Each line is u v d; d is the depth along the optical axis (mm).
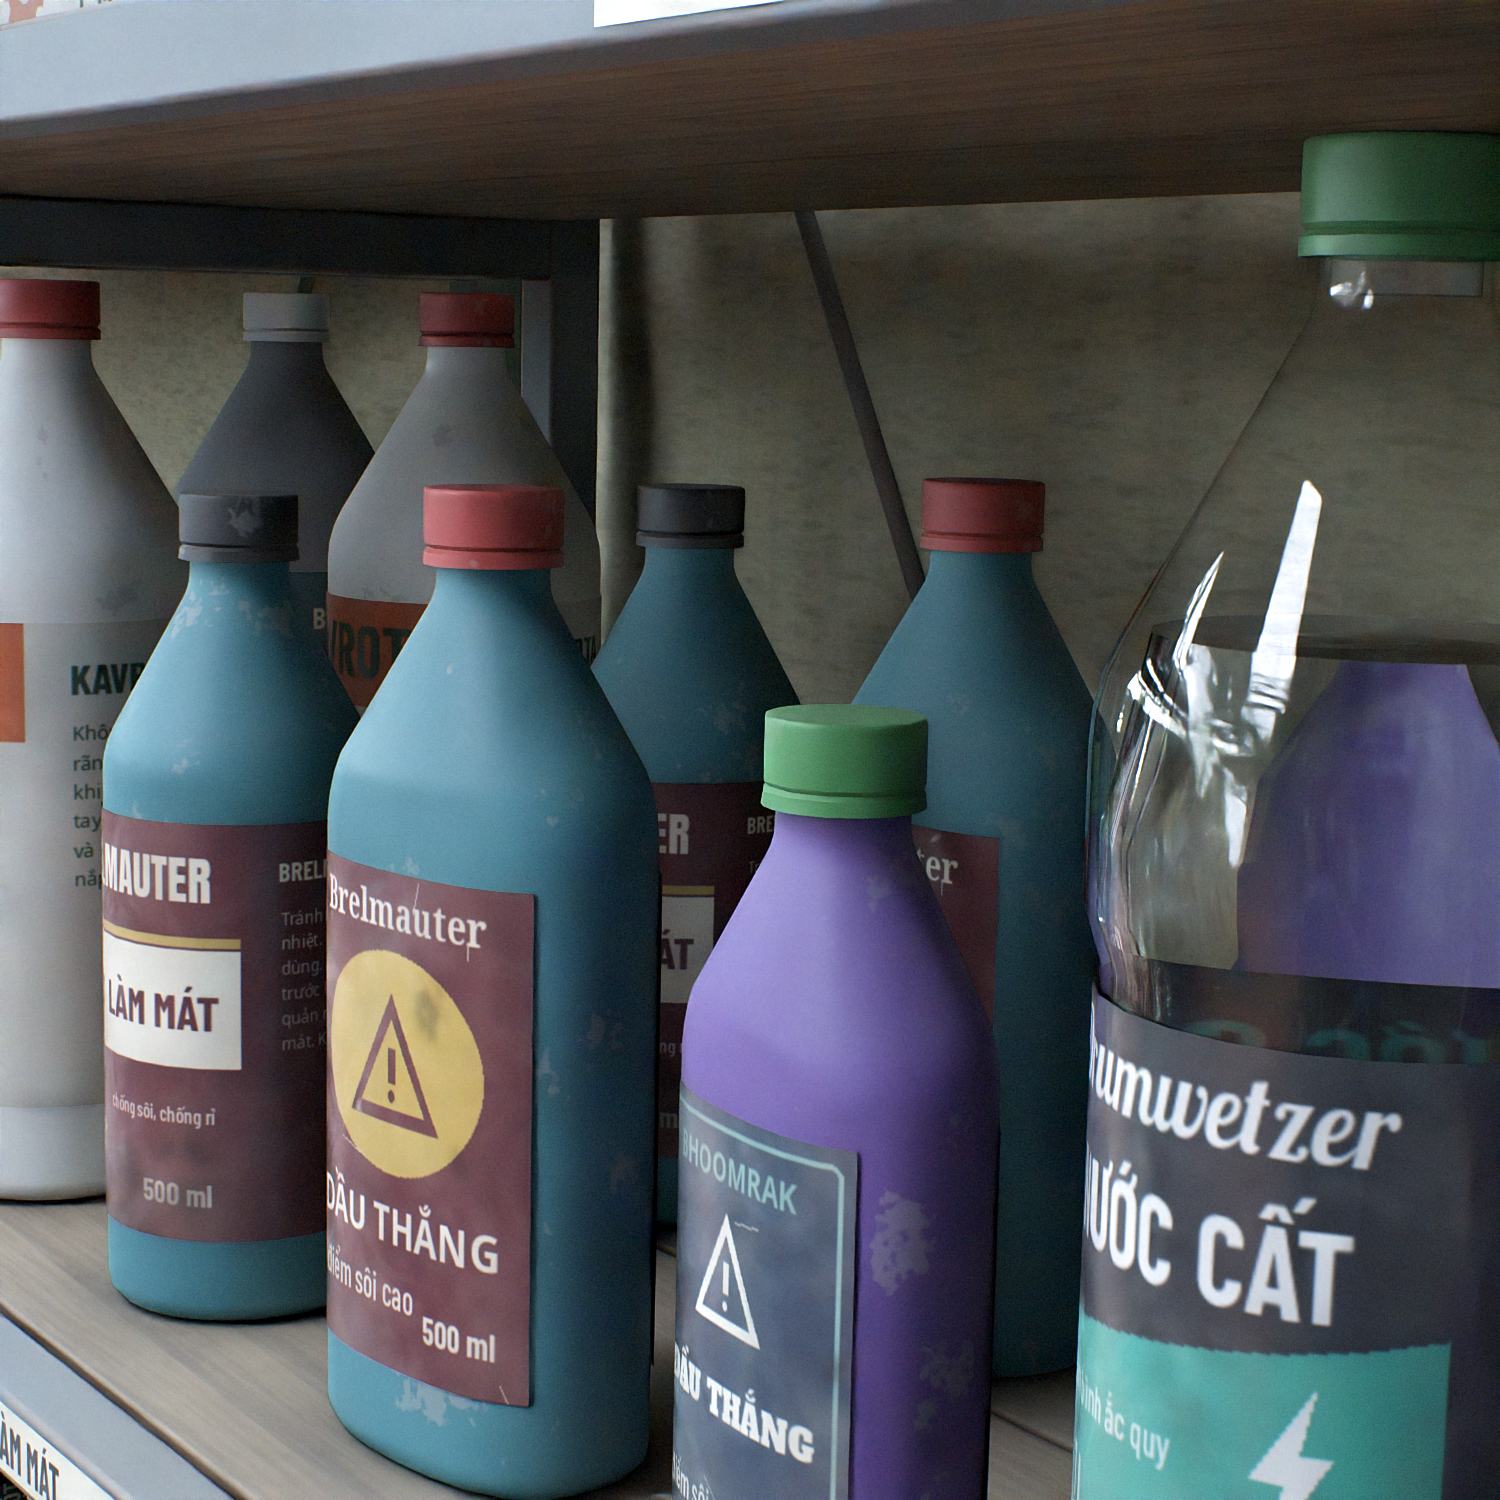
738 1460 555
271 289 1518
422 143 719
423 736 643
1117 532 992
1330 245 420
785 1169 536
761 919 548
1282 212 918
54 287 854
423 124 654
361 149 749
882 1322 531
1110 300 987
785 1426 542
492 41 476
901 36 443
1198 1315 421
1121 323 983
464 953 635
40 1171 863
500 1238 641
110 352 1700
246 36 551
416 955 645
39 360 858
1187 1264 422
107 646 846
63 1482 685
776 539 1158
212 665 750
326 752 755
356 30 515
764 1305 544
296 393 1052
